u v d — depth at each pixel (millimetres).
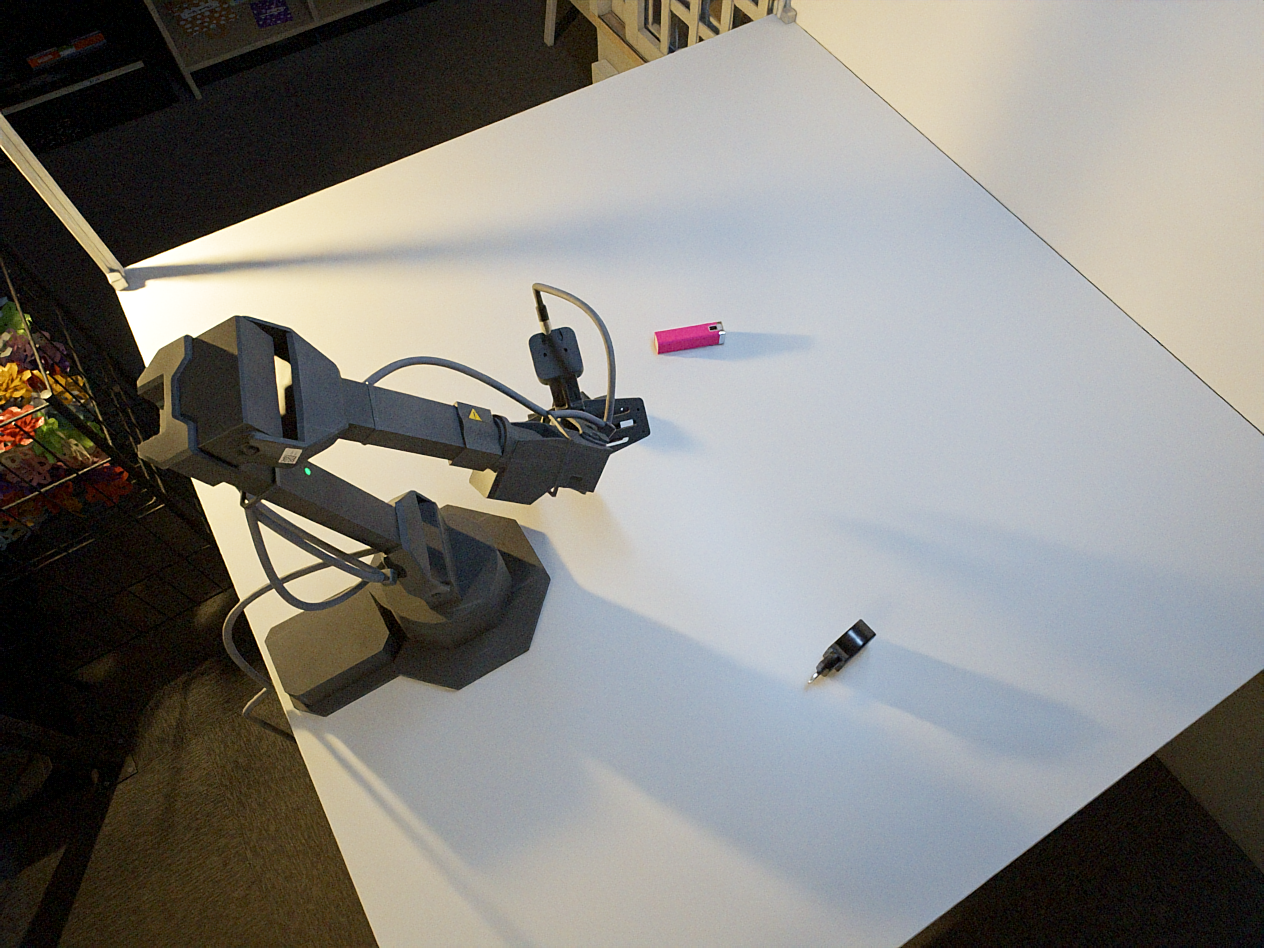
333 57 2778
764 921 765
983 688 866
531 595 907
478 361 1068
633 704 859
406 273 1139
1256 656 882
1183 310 1029
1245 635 893
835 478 985
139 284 1131
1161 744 839
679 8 1848
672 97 1311
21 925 1562
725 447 1006
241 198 2466
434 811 811
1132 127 976
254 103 2669
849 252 1155
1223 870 1601
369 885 780
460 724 850
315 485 650
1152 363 1064
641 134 1271
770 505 969
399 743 841
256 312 1107
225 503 972
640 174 1230
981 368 1061
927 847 794
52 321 2248
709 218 1187
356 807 813
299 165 2533
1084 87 1005
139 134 2601
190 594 1874
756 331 1090
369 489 980
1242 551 939
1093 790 818
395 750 838
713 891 777
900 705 858
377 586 912
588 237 1170
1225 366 1015
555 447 688
